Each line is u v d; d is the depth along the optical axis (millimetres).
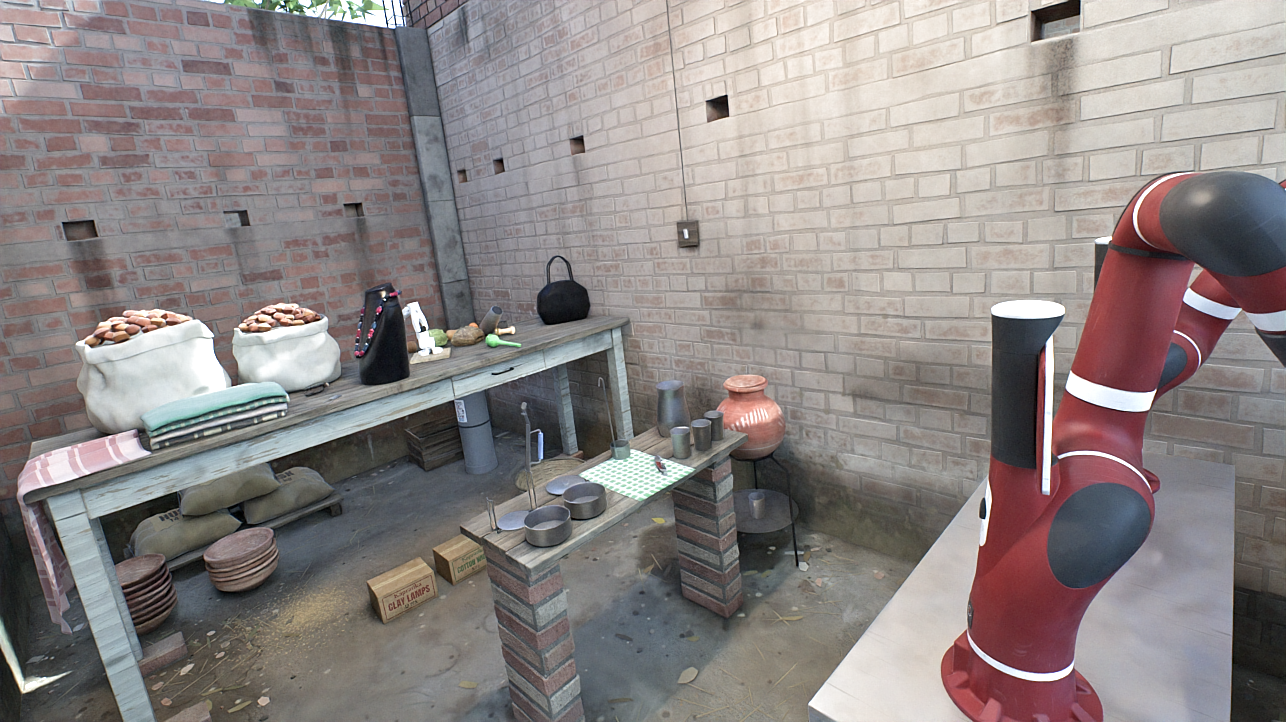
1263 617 1625
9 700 1974
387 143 3989
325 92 3690
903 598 1089
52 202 2820
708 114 2612
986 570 819
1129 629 948
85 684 2180
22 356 2774
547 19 3191
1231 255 621
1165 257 771
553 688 1549
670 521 2898
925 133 1988
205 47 3228
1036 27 1786
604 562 2614
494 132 3774
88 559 1663
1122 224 797
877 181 2138
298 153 3599
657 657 2013
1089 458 777
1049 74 1713
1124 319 808
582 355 3014
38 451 1902
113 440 1825
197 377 2088
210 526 2981
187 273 3226
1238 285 636
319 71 3657
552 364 2875
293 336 2295
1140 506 711
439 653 2152
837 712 864
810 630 2055
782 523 2381
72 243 2881
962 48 1855
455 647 2175
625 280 3202
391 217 4038
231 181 3355
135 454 1750
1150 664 876
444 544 2679
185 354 2074
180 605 2638
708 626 2135
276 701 2001
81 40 2864
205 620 2506
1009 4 1743
